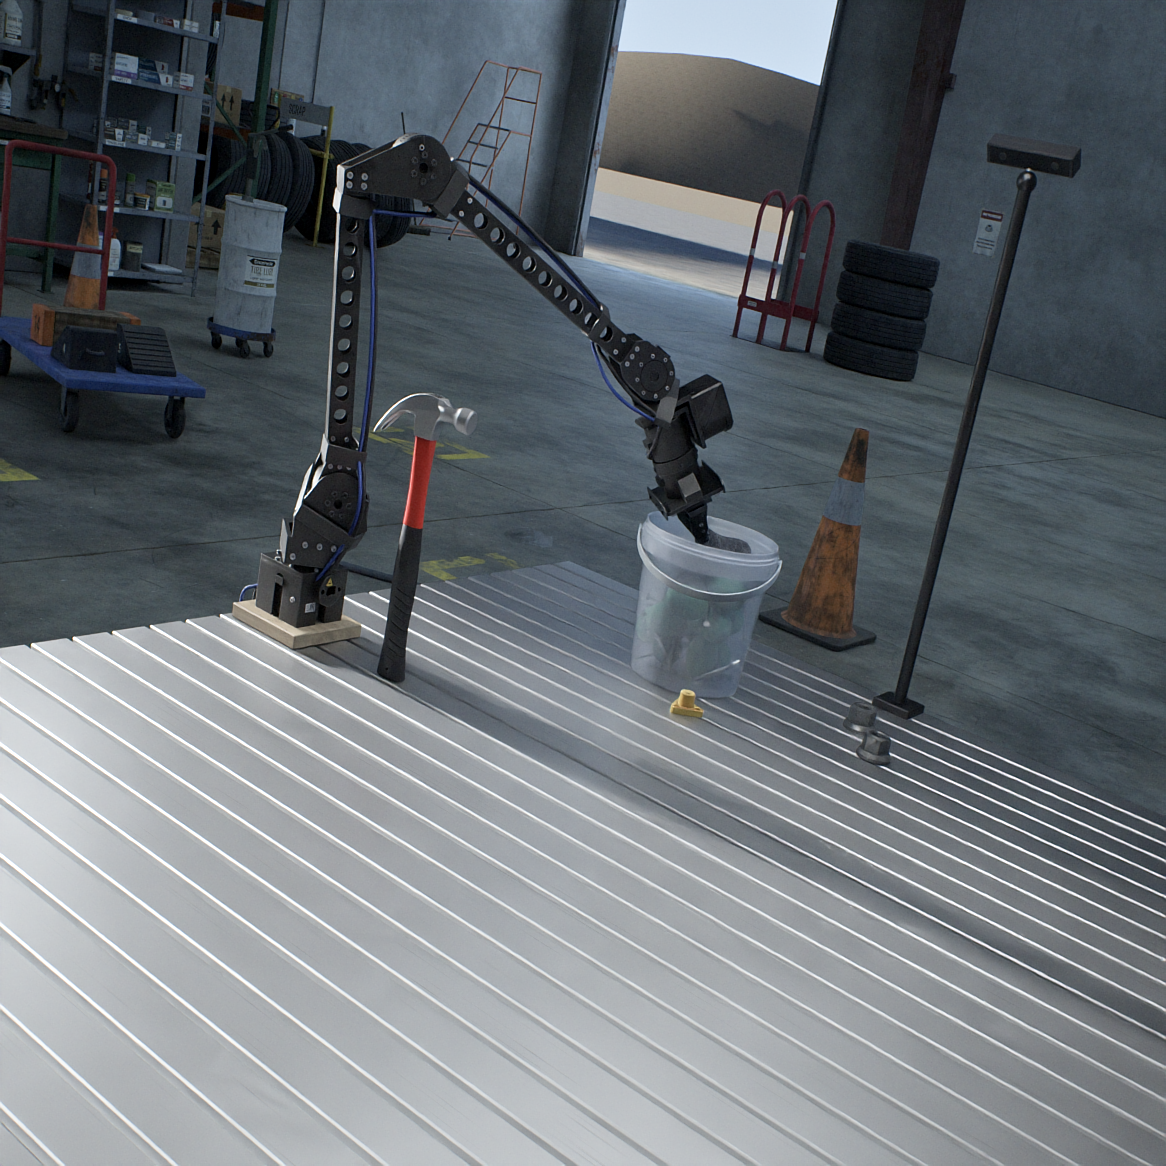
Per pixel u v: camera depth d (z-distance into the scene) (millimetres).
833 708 2097
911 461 10131
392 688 1822
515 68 21416
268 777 1503
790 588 6077
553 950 1298
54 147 6623
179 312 9508
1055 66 18214
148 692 1641
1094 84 17941
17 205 9531
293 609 1881
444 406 1738
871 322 15021
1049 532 8634
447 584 2268
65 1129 954
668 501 1998
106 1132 960
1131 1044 1359
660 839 1562
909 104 18819
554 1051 1153
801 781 1805
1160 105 17488
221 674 1735
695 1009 1256
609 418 9152
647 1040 1198
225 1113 1002
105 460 5698
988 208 18912
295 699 1711
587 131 22765
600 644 2148
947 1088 1223
